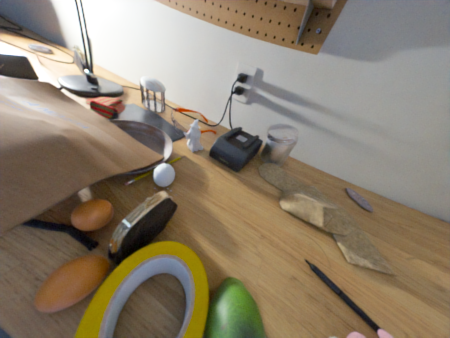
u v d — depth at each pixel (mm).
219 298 193
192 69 639
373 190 554
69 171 243
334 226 378
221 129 645
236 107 626
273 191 435
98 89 610
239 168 446
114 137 382
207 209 345
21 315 208
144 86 583
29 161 233
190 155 473
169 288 238
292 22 436
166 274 249
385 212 477
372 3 393
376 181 538
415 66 407
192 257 225
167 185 352
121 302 207
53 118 331
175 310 225
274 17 447
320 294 281
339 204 458
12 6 938
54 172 235
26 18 937
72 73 699
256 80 550
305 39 438
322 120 519
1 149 234
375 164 517
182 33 596
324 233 371
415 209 535
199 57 605
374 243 386
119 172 293
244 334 165
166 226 300
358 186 547
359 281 314
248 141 475
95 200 267
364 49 422
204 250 283
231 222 335
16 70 550
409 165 488
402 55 406
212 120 705
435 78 405
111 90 632
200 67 620
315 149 568
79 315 211
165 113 638
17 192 211
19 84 392
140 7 628
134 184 354
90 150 289
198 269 216
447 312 321
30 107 345
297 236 348
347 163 546
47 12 853
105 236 270
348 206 460
